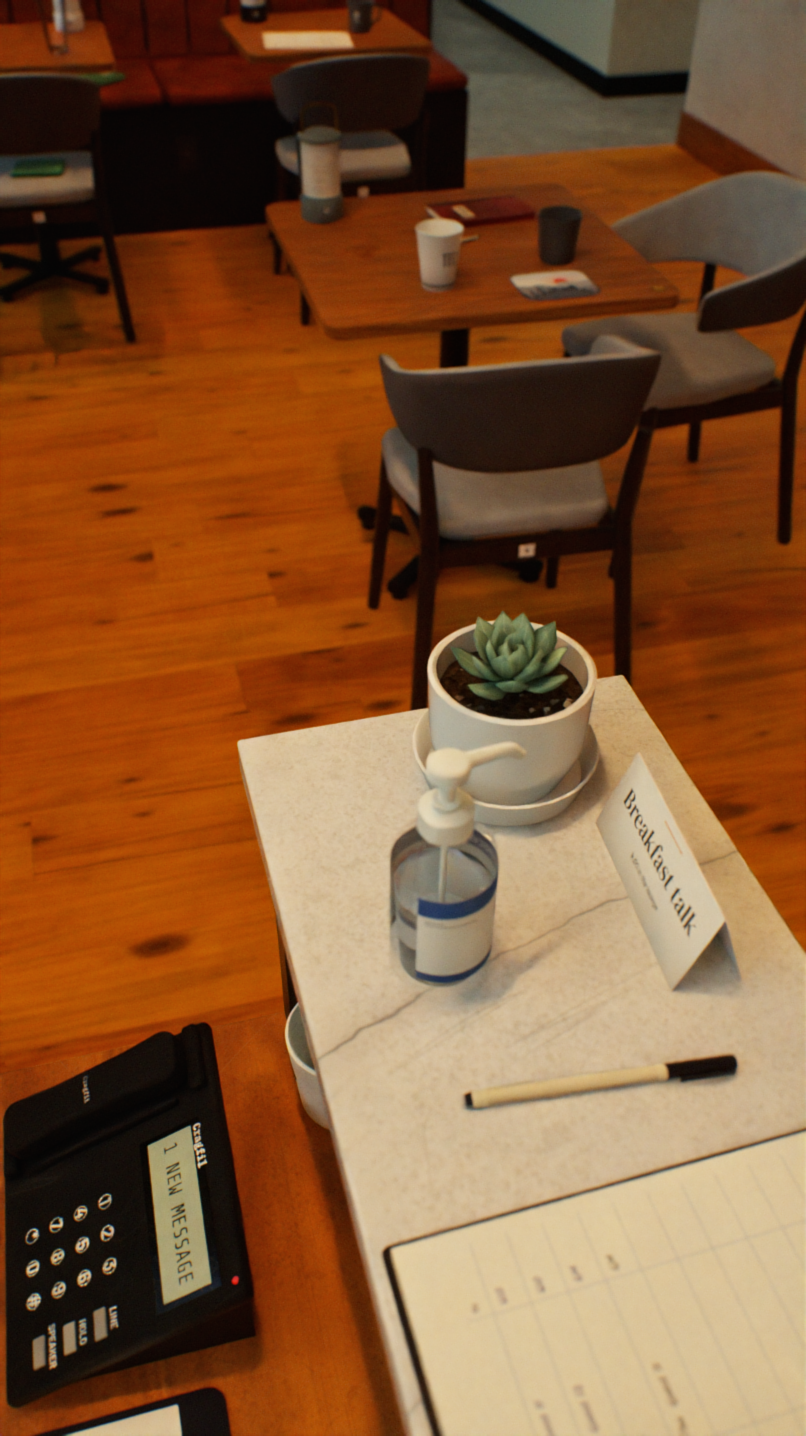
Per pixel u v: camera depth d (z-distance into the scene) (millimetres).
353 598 2816
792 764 2395
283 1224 912
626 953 721
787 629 2738
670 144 5617
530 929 734
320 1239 903
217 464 3291
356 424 3475
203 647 2668
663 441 3413
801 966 715
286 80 3613
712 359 2747
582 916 743
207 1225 825
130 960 2015
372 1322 858
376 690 2560
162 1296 805
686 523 3080
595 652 2667
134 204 4570
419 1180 611
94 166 3587
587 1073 659
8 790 2320
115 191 4523
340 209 2577
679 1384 528
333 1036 675
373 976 707
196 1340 830
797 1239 578
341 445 3378
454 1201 603
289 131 4551
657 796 742
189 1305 793
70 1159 907
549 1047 671
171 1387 824
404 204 2677
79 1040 1896
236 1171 944
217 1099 892
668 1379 530
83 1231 862
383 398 3602
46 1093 924
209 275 4333
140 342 3891
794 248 2666
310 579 2873
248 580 2868
